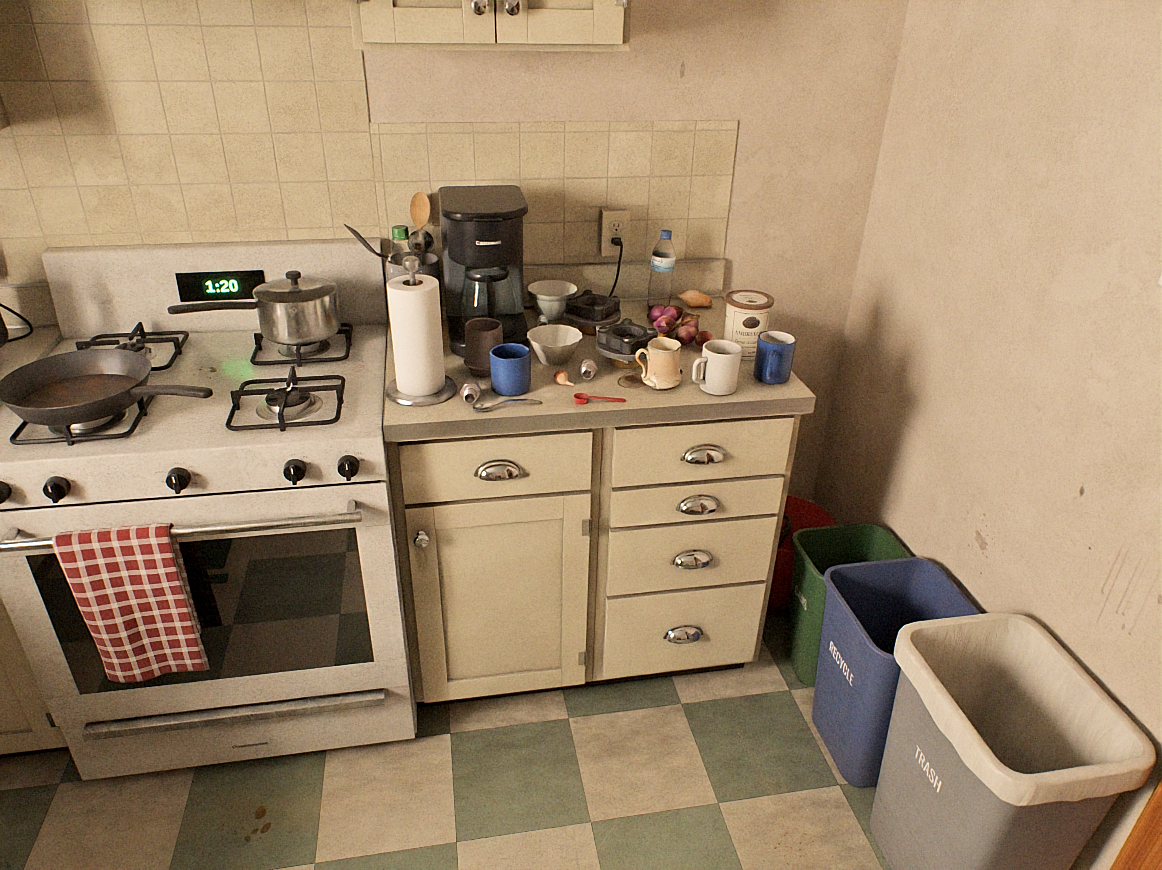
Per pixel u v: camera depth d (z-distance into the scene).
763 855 1.837
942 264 1.951
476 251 1.774
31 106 1.790
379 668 1.884
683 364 1.889
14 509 1.555
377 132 1.938
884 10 2.007
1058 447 1.626
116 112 1.824
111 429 1.604
